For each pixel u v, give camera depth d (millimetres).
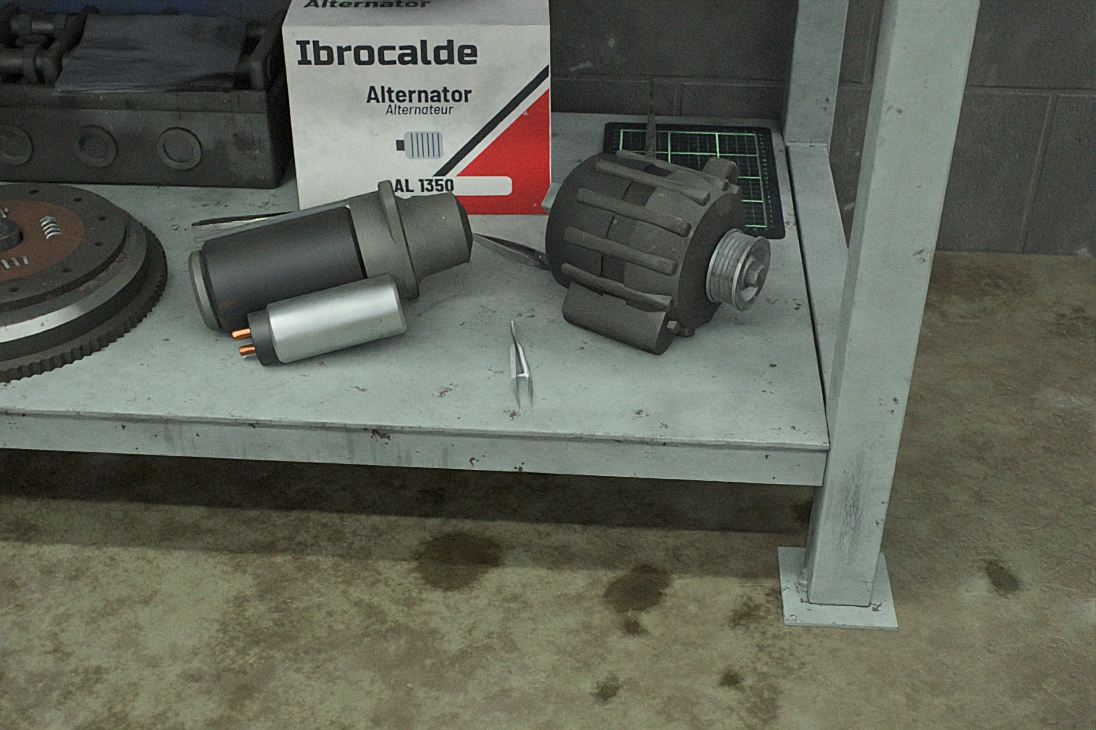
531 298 1242
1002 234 1628
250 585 1184
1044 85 1524
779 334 1197
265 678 1099
